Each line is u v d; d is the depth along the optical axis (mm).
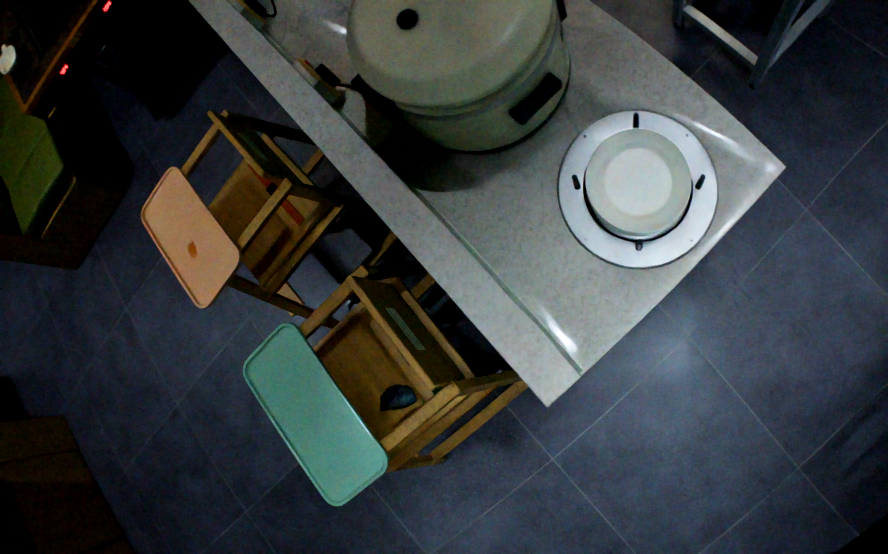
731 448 1537
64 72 1867
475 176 1043
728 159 879
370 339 1422
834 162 1478
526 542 1738
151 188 2486
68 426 2625
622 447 1662
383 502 1929
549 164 995
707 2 1655
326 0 1209
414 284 1955
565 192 977
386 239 1830
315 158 1958
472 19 743
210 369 2253
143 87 2355
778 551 1441
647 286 917
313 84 1040
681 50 1682
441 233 873
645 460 1632
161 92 2463
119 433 2454
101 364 2534
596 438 1694
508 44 732
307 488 2043
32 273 2859
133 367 2437
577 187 955
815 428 1443
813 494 1422
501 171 1026
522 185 1009
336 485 1197
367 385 1415
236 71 2354
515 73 760
